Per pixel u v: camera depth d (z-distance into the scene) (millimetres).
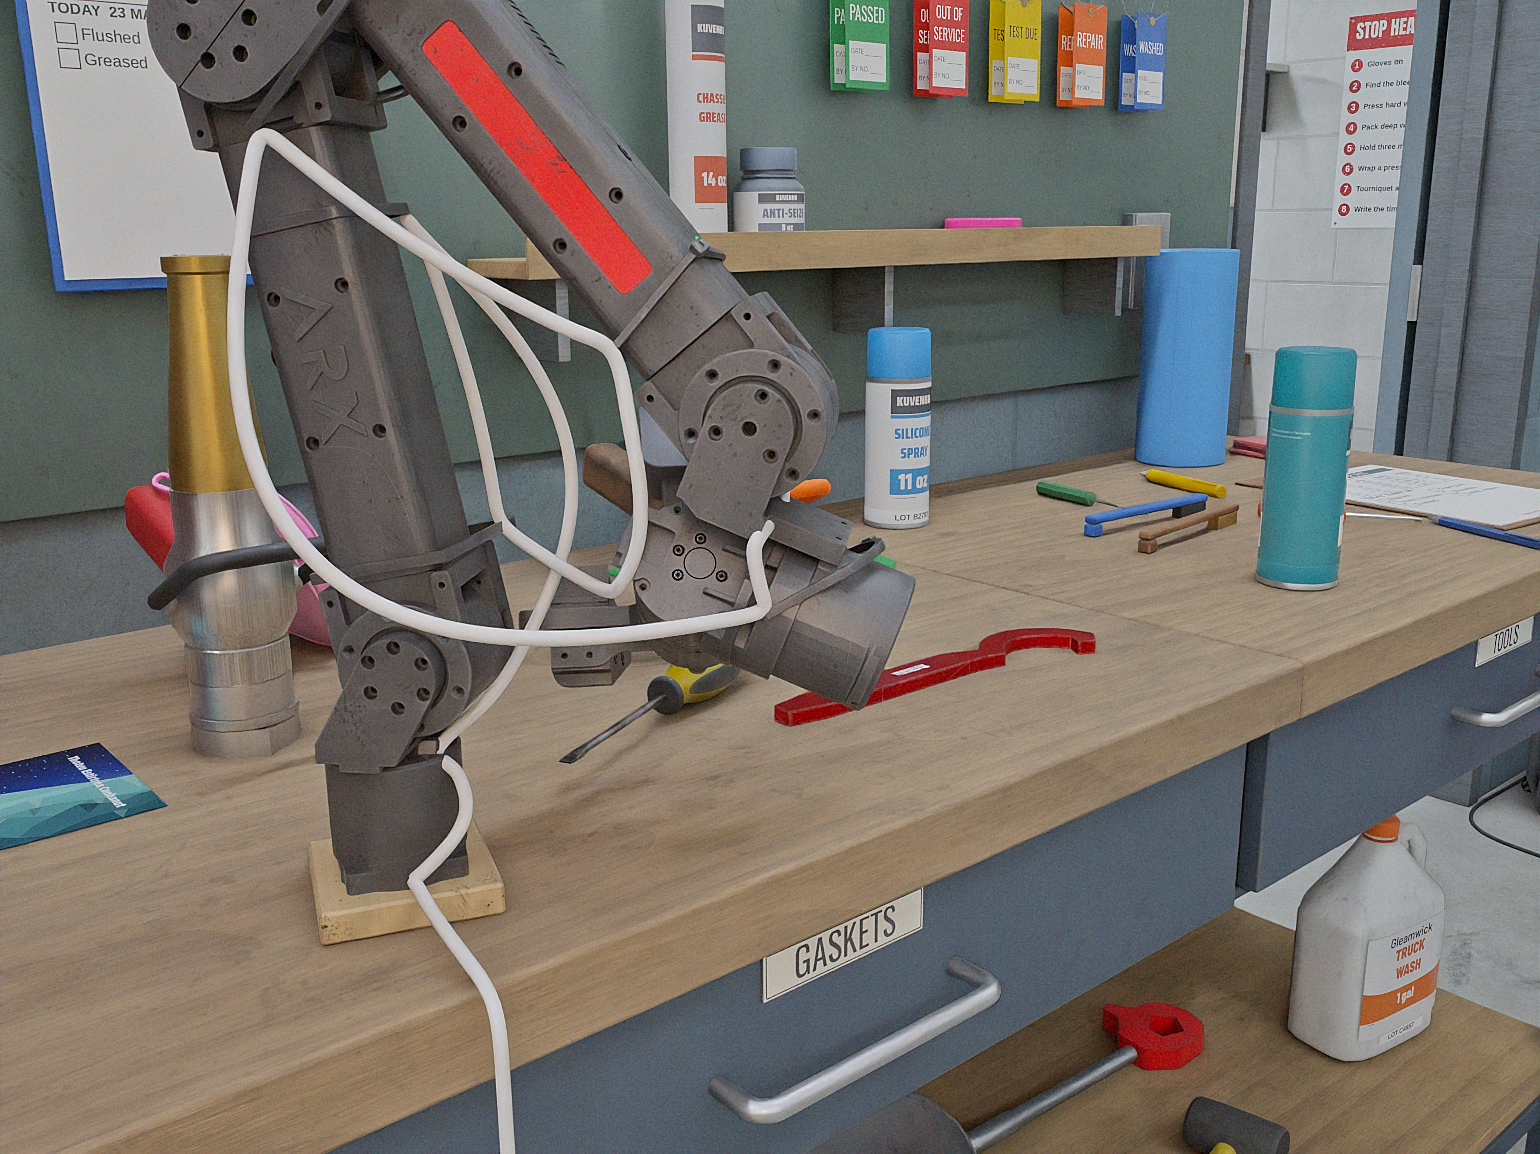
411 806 617
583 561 1292
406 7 533
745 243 1257
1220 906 1031
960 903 824
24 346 984
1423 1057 1715
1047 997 902
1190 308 1697
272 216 559
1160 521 1440
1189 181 1850
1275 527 1169
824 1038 766
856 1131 1291
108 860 692
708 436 547
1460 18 2674
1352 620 1083
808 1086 707
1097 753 835
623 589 578
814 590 563
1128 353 1832
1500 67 2634
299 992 572
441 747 629
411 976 583
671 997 644
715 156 1251
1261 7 1909
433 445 605
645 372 557
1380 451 2937
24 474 999
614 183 539
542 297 1184
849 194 1463
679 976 645
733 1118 730
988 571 1243
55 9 932
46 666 998
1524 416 2737
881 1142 1284
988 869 835
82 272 967
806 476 553
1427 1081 1668
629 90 1267
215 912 639
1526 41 2593
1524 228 2649
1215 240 1914
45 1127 488
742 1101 696
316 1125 534
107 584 1071
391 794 612
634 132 1278
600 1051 661
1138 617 1096
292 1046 534
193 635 804
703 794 765
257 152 525
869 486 1419
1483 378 2752
